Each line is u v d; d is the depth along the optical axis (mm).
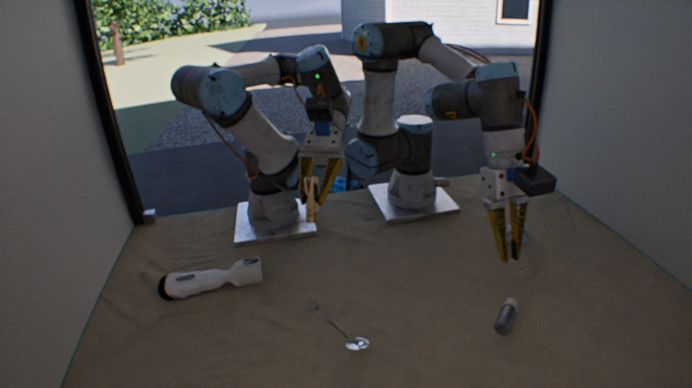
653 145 667
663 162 648
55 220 565
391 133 773
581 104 857
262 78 714
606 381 471
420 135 846
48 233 538
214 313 645
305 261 773
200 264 773
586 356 516
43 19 543
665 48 594
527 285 673
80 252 636
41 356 456
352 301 664
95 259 692
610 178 800
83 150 693
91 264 672
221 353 565
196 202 2663
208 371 533
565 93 906
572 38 840
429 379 512
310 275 733
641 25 636
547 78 965
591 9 757
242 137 632
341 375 527
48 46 564
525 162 1095
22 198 477
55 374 479
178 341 585
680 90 582
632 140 720
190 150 3674
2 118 438
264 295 685
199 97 546
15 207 457
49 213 549
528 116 1043
